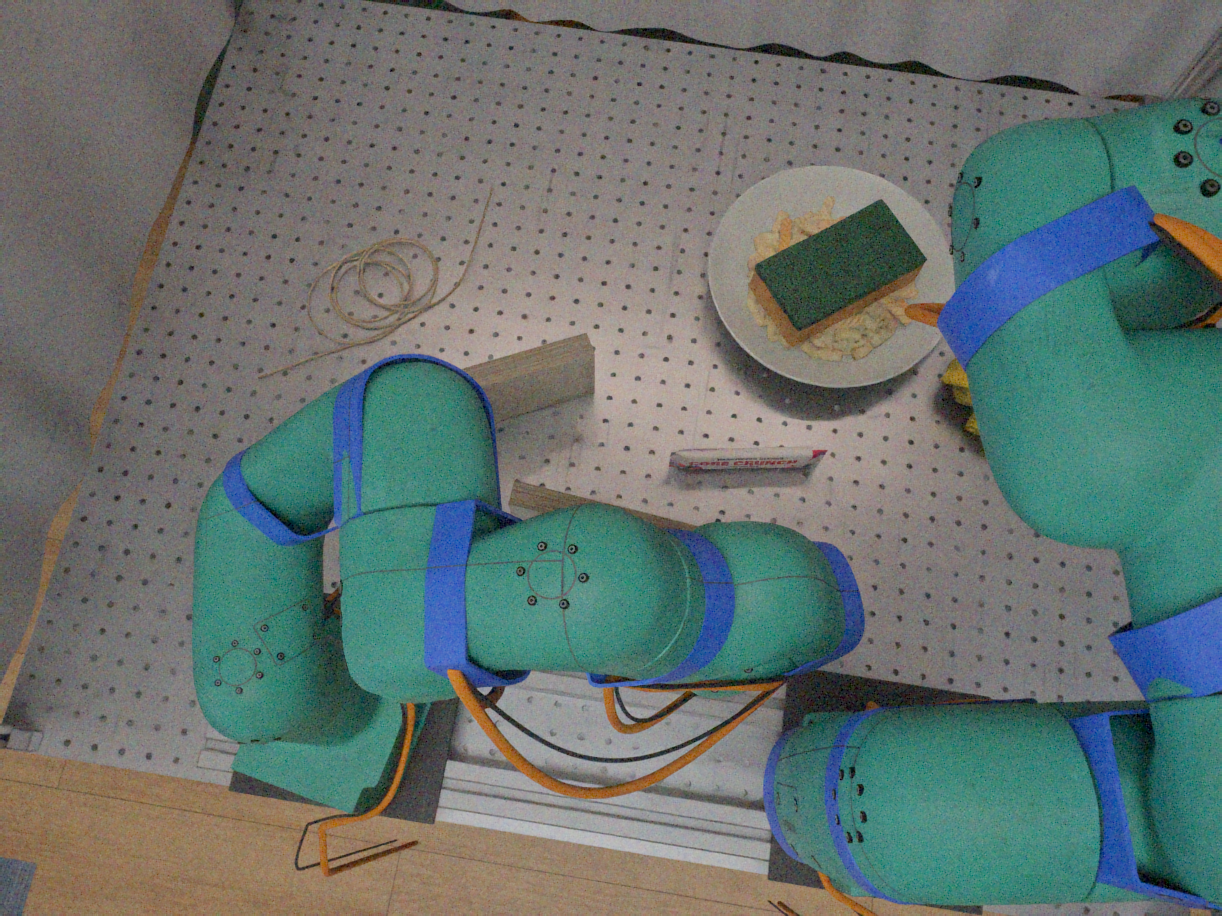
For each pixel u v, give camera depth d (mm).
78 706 897
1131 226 351
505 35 1127
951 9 1039
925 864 381
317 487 570
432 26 1130
